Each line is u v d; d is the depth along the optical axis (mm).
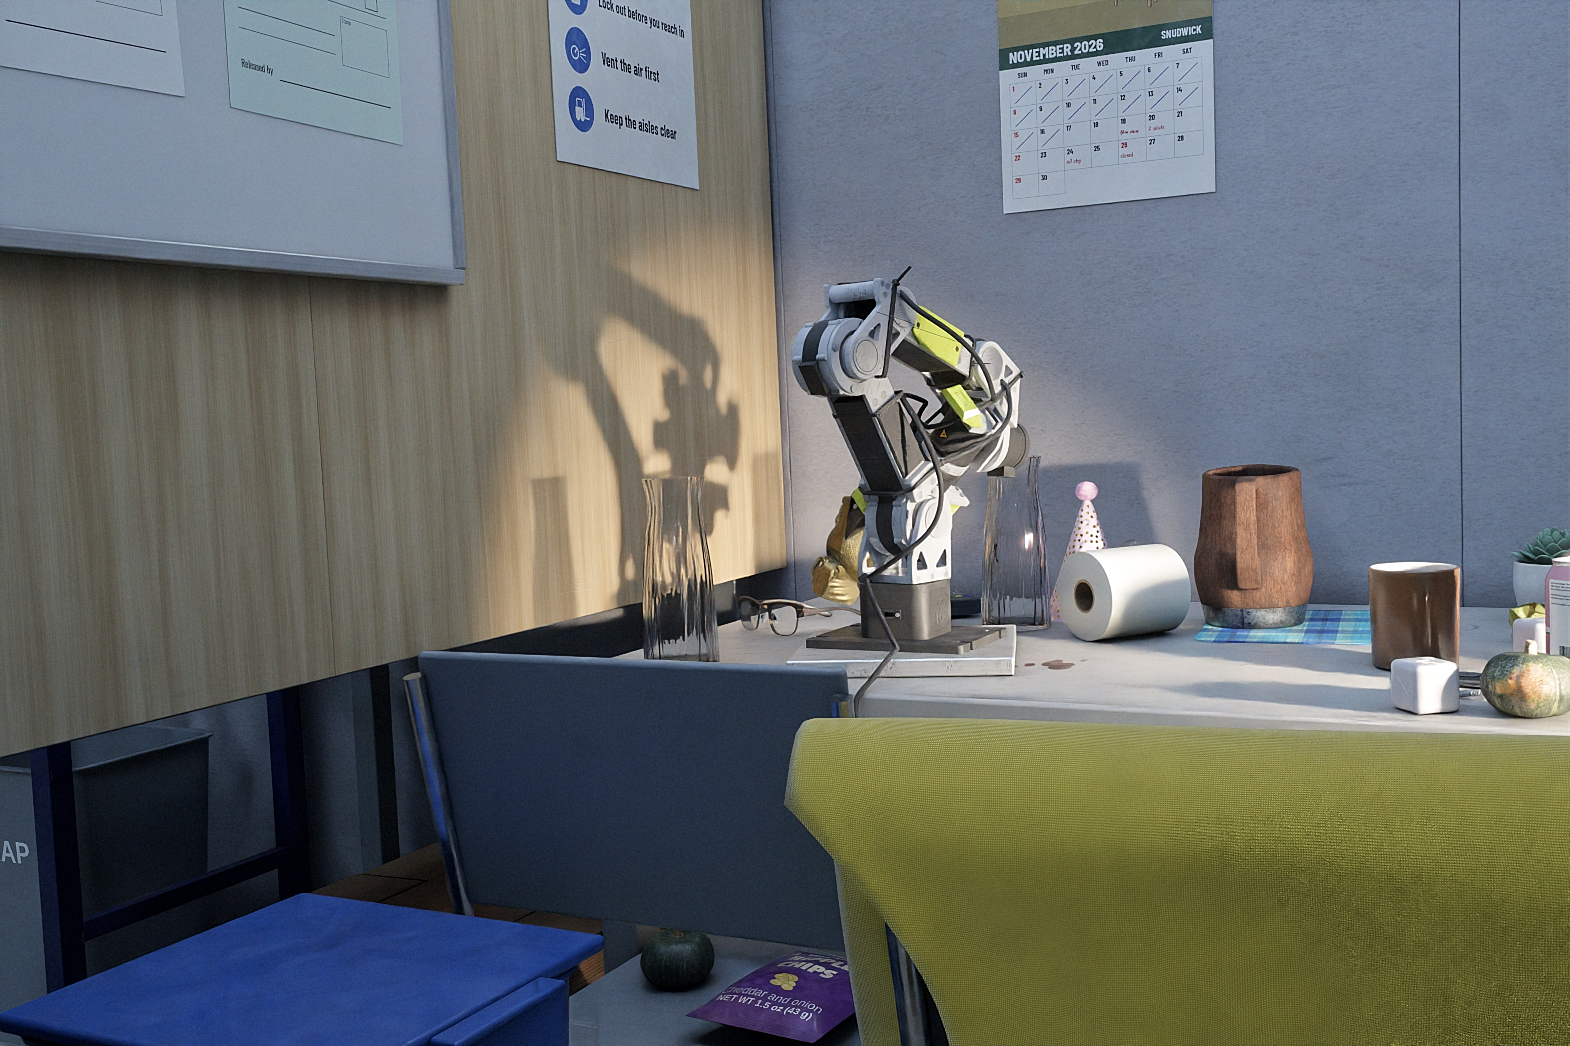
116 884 2527
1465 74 1842
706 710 1206
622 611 2447
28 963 2533
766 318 2240
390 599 1537
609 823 1277
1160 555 1741
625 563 1910
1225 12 1958
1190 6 1975
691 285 2053
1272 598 1743
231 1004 1100
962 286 2145
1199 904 791
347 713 2726
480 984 1114
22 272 1182
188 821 2650
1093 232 2056
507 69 1707
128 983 1153
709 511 2092
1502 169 1833
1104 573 1697
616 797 1267
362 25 1478
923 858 841
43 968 2518
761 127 2229
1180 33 1983
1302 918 773
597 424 1857
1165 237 2015
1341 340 1929
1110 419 2067
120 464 1258
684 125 2036
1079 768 828
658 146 1979
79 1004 1116
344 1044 1019
